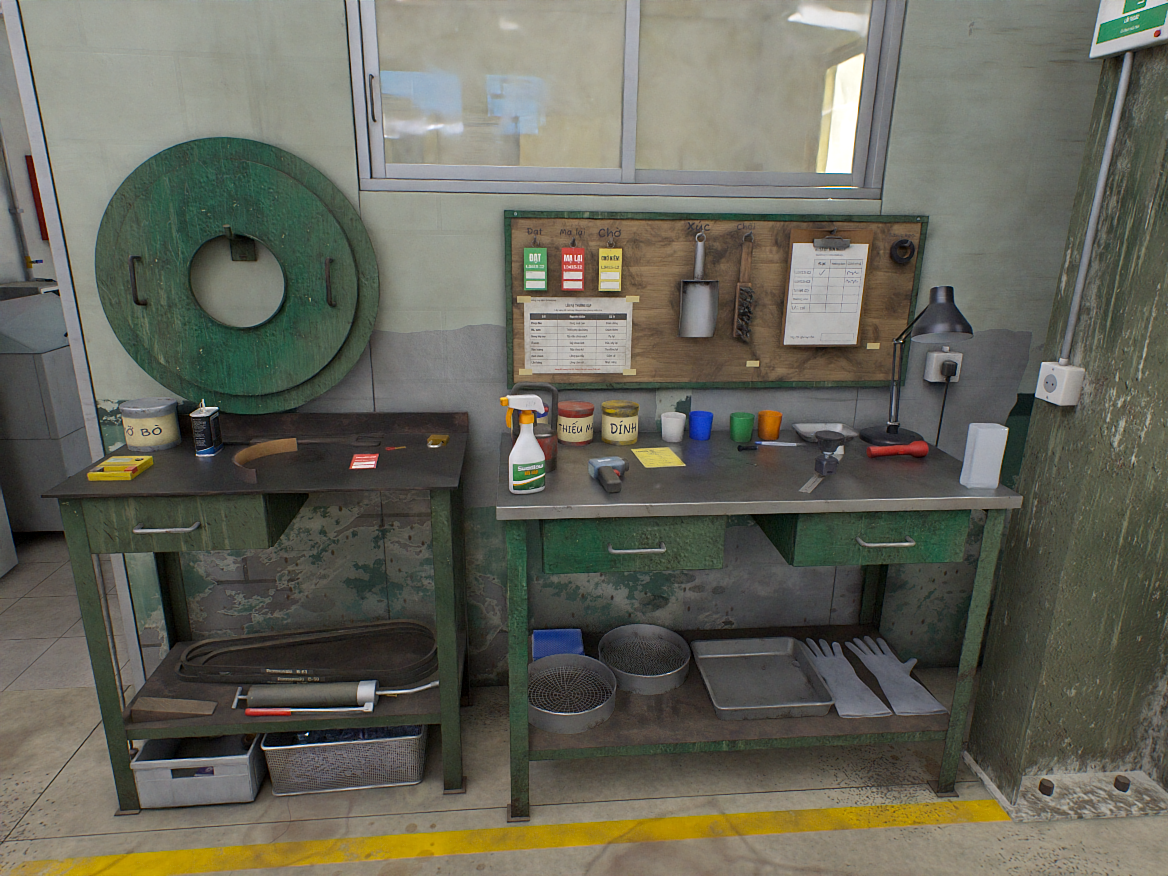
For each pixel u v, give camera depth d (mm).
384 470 1779
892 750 2126
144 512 1658
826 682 2082
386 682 1976
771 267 2046
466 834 1819
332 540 2178
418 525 2189
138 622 2197
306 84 1826
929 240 2082
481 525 2208
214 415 1867
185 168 1817
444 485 1689
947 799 1954
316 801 1914
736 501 1649
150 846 1779
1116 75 1563
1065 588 1859
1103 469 1770
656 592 2329
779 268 2049
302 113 1843
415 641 2187
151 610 2190
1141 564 1858
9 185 3711
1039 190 2069
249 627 2235
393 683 1978
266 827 1834
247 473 1681
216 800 1886
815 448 2026
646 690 2024
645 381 2108
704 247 1976
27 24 1739
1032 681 1836
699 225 1995
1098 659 1932
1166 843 1837
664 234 1994
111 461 1747
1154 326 1675
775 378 2142
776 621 2400
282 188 1847
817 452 1993
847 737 1893
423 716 1881
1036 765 2017
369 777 1947
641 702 1996
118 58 1774
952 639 2483
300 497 1945
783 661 2182
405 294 1992
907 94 1962
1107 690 1964
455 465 1820
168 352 1903
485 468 2157
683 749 1857
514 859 1752
